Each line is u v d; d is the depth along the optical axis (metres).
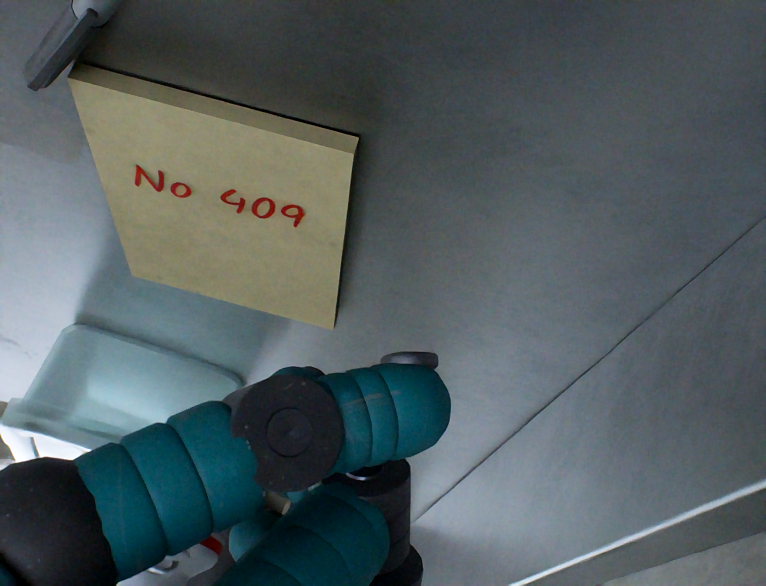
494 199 0.274
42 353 0.515
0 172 0.337
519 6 0.205
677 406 0.263
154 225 0.329
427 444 0.142
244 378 0.468
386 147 0.264
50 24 0.253
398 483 0.148
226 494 0.124
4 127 0.308
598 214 0.267
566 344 0.345
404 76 0.235
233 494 0.125
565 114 0.233
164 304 0.408
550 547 0.334
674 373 0.273
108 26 0.247
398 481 0.149
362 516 0.142
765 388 0.217
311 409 0.132
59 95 0.282
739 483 0.215
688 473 0.243
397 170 0.273
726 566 0.245
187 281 0.364
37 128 0.303
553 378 0.375
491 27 0.213
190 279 0.362
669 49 0.205
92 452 0.124
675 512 0.244
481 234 0.292
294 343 0.411
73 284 0.414
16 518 0.112
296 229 0.306
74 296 0.427
